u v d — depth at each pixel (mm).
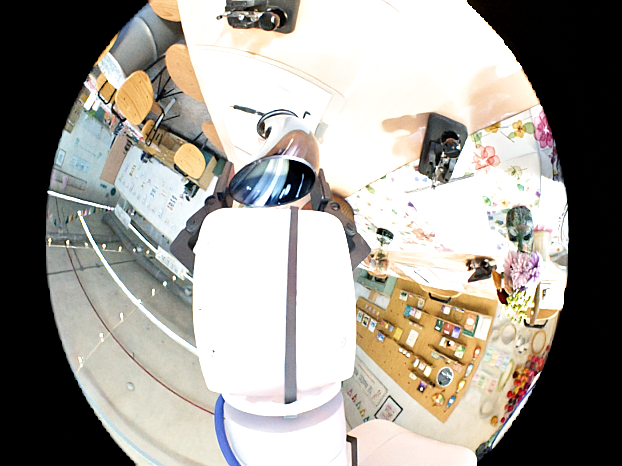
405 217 385
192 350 2019
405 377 1884
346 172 367
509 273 94
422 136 167
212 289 69
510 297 83
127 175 2411
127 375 660
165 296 3049
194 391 1481
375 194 378
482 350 888
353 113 207
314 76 171
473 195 164
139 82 224
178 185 3022
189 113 1639
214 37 112
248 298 71
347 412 2439
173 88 1077
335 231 103
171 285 3244
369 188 371
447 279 553
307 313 74
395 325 2755
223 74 196
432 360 1619
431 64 73
